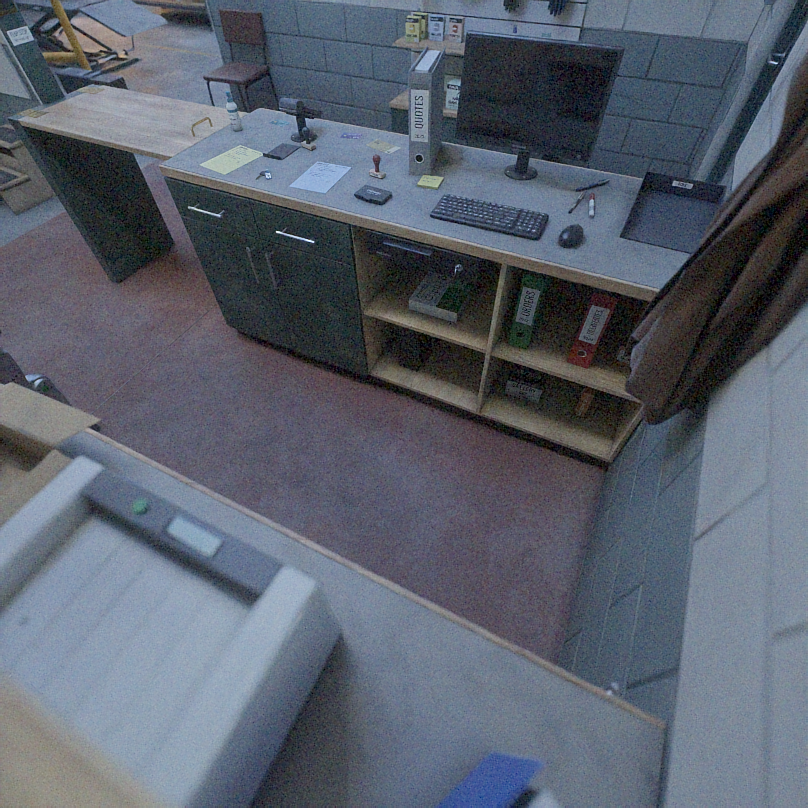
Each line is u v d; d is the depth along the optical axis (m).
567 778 0.621
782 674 0.476
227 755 0.467
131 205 2.710
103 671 0.527
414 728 0.659
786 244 0.749
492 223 1.425
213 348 2.441
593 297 1.437
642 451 1.438
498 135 1.518
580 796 0.610
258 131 1.941
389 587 0.783
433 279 1.914
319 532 1.789
